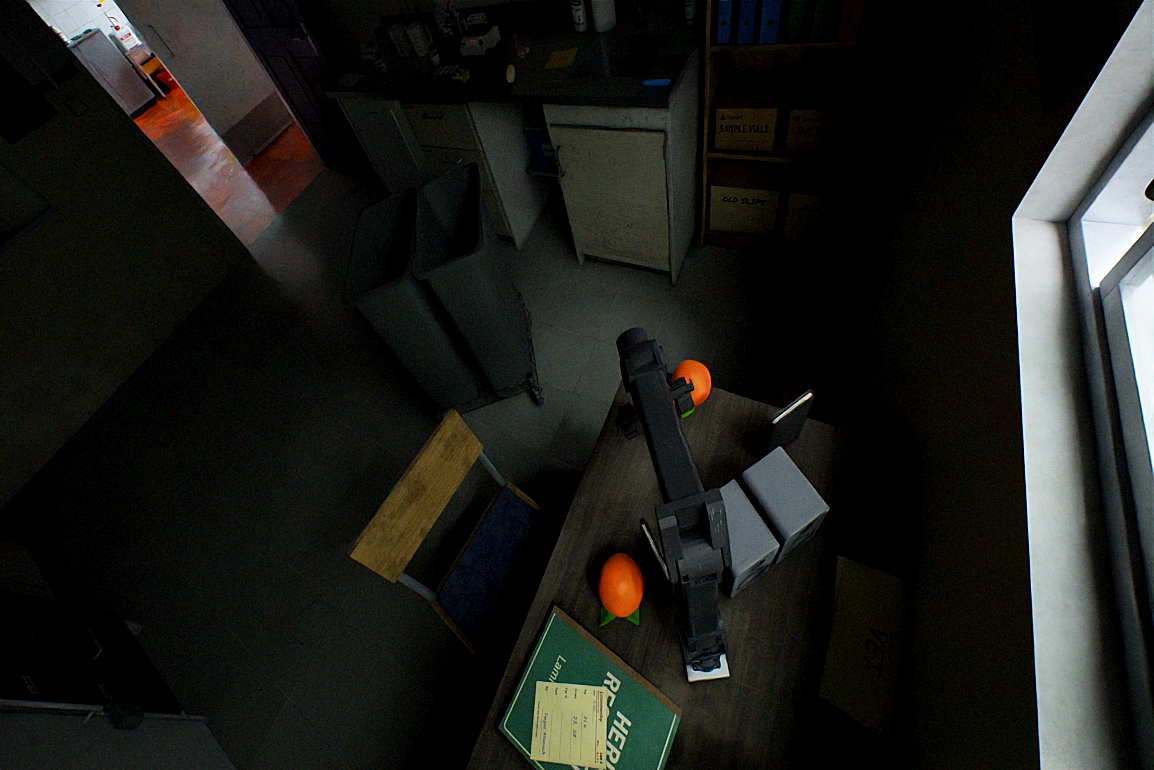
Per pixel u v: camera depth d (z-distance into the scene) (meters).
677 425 0.602
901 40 1.441
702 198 2.215
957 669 0.609
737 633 0.840
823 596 0.836
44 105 2.539
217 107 4.396
